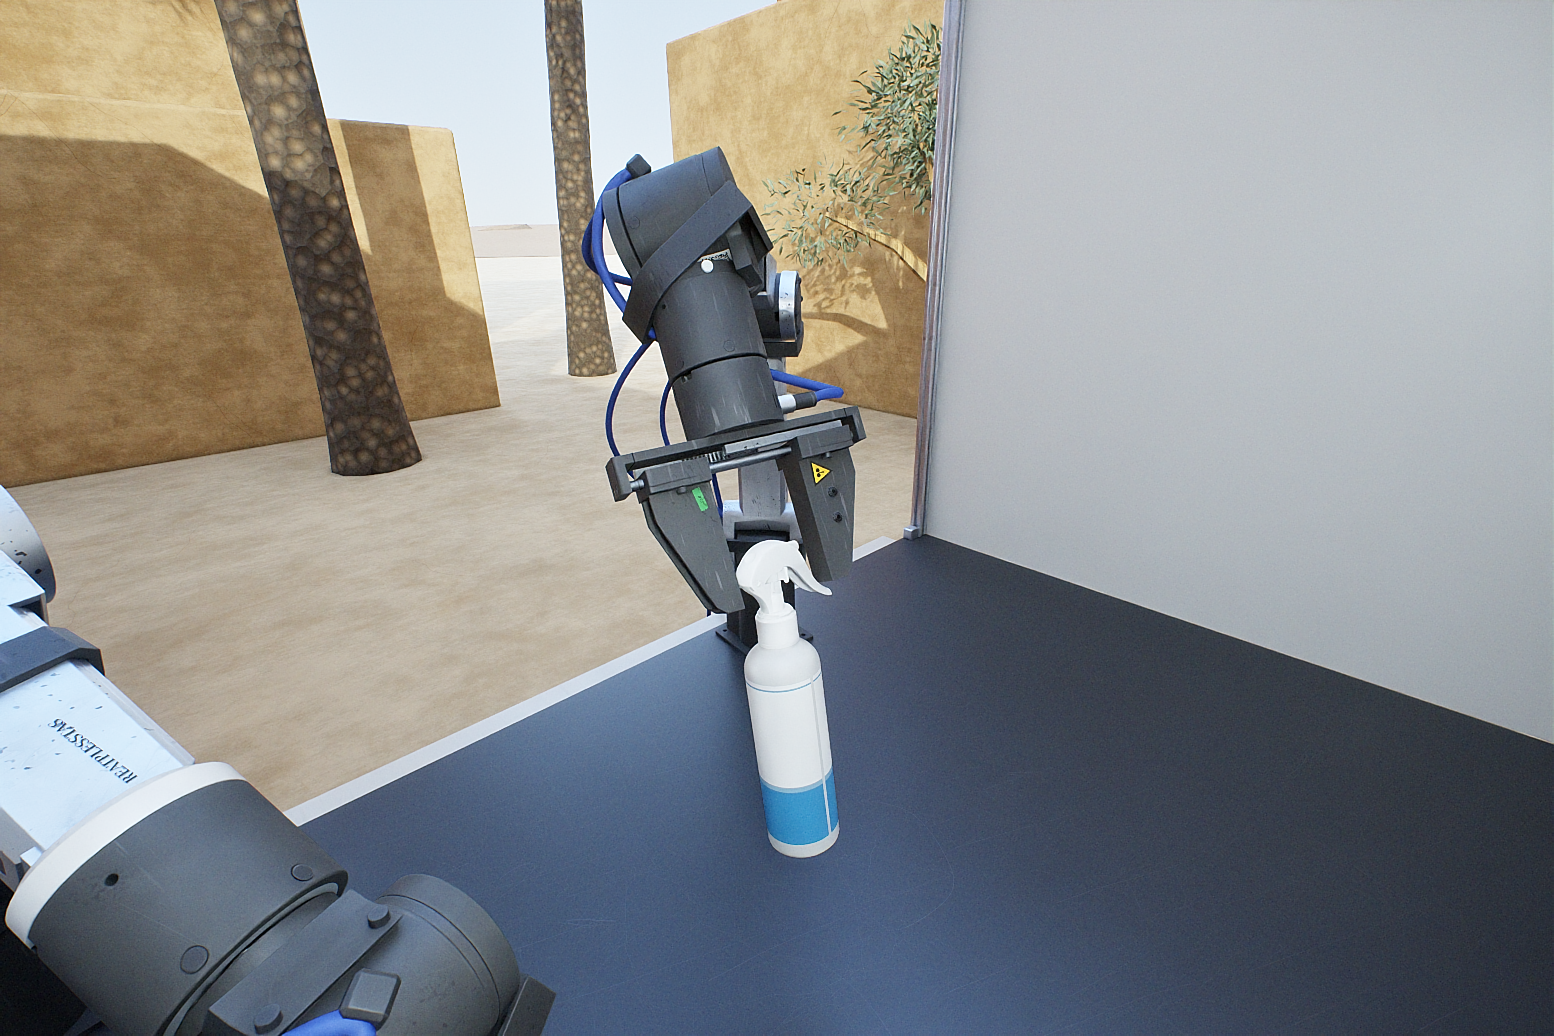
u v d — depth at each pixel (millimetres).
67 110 4054
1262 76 679
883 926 496
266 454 4905
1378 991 450
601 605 2798
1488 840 558
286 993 183
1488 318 614
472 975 209
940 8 4498
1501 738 668
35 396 4280
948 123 901
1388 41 612
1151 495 863
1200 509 827
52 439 4380
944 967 468
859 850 557
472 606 2809
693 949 483
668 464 382
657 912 509
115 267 4356
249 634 2640
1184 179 748
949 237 965
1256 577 803
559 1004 450
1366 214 652
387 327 5442
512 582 3001
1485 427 634
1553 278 581
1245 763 641
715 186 361
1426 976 459
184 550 3380
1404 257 641
